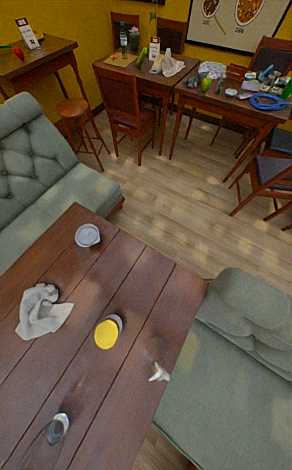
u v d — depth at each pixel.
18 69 1.013
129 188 1.671
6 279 0.557
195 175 1.746
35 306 0.506
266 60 1.371
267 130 1.085
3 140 0.865
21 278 0.558
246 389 0.652
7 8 1.127
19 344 0.472
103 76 1.110
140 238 1.411
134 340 0.473
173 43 1.629
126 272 0.564
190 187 1.669
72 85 1.789
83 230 0.577
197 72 1.255
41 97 1.587
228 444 0.585
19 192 0.998
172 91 1.307
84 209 0.688
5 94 1.277
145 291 0.535
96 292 0.535
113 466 0.365
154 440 0.866
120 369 0.443
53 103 1.713
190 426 0.607
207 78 1.066
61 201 1.100
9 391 0.425
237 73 1.147
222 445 0.585
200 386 0.656
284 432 0.603
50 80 1.579
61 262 0.583
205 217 1.501
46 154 1.040
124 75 1.027
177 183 1.696
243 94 1.076
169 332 0.481
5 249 0.942
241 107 1.031
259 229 1.439
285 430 0.606
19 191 0.995
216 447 0.584
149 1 1.536
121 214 1.526
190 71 1.302
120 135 2.079
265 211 1.525
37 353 0.461
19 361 0.454
